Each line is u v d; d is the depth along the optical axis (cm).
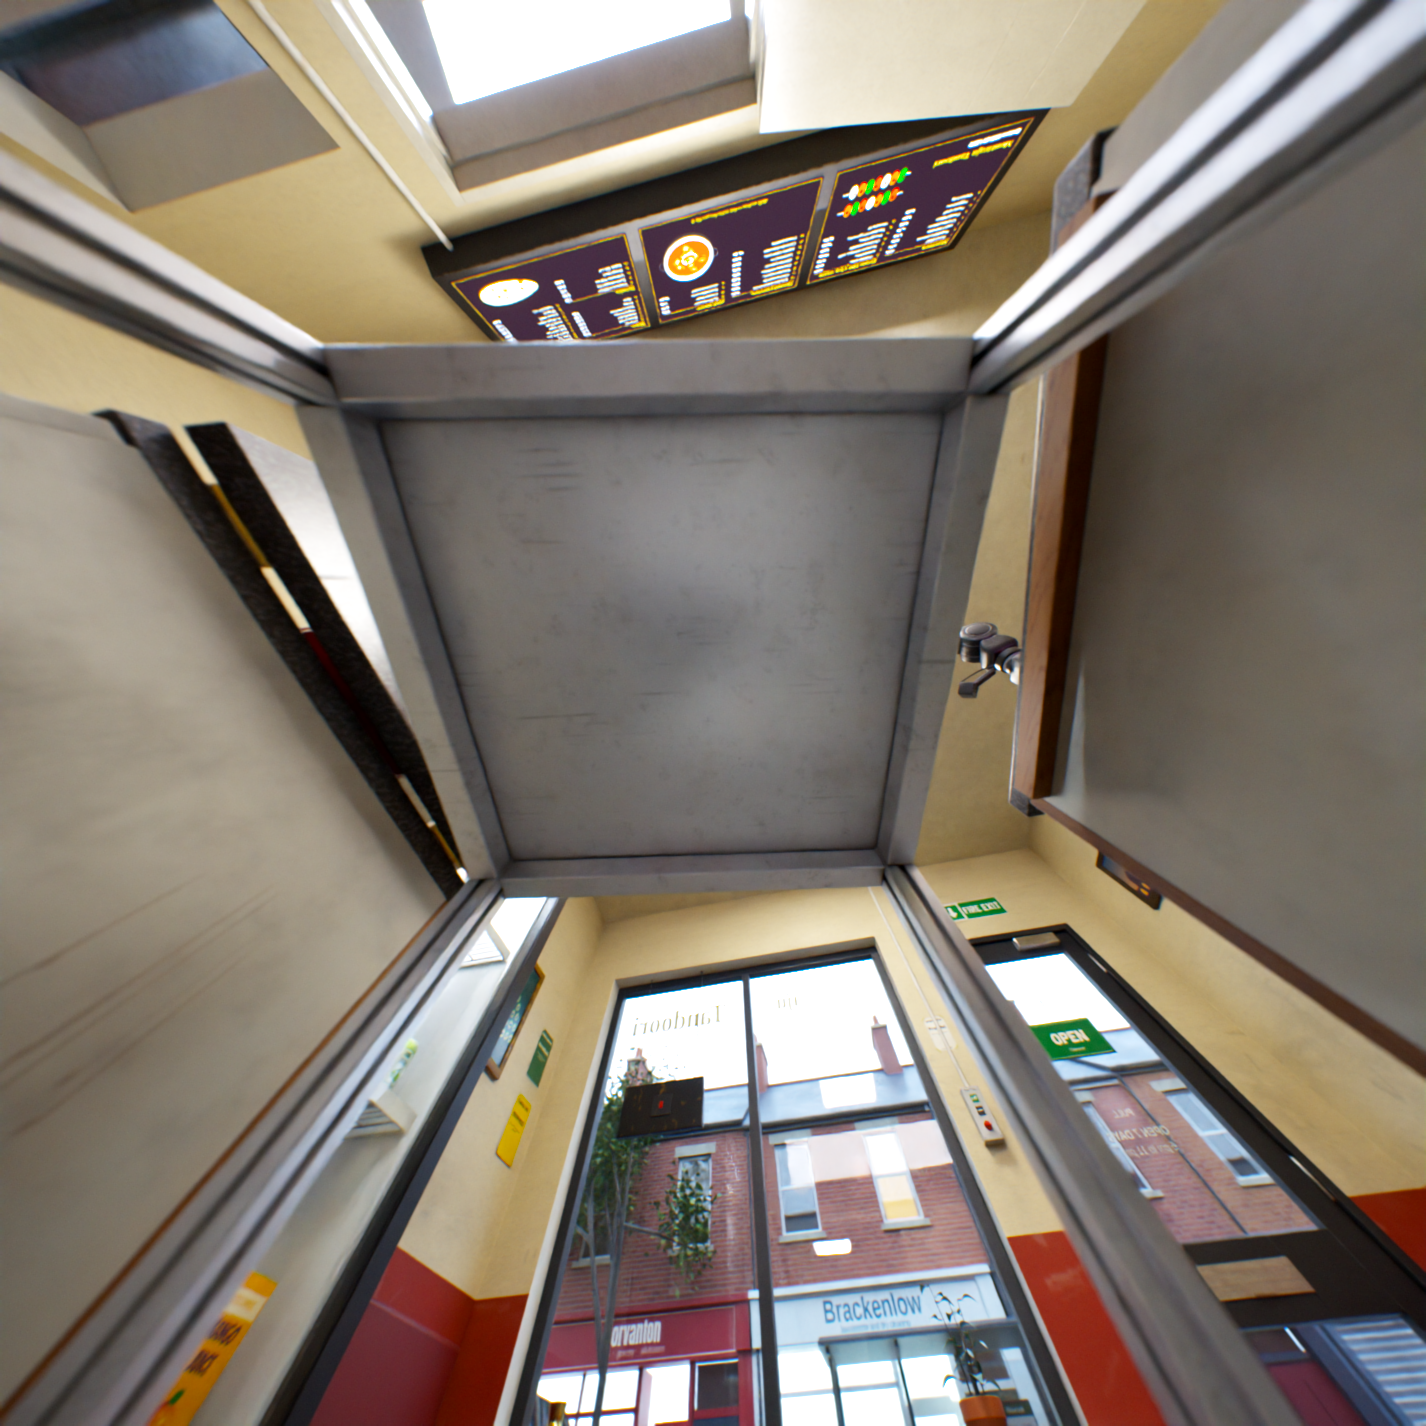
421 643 36.8
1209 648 26.0
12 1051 21.6
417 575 36.6
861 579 38.6
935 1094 174.1
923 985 209.0
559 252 117.7
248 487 36.5
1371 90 11.6
